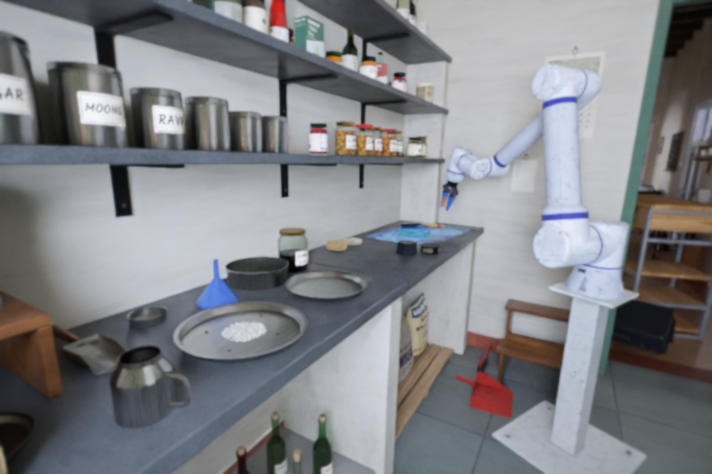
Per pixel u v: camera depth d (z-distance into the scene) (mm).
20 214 783
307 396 1559
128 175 963
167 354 780
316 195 1687
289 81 1363
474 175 1862
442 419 1850
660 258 4254
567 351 1591
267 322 931
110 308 966
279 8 1169
